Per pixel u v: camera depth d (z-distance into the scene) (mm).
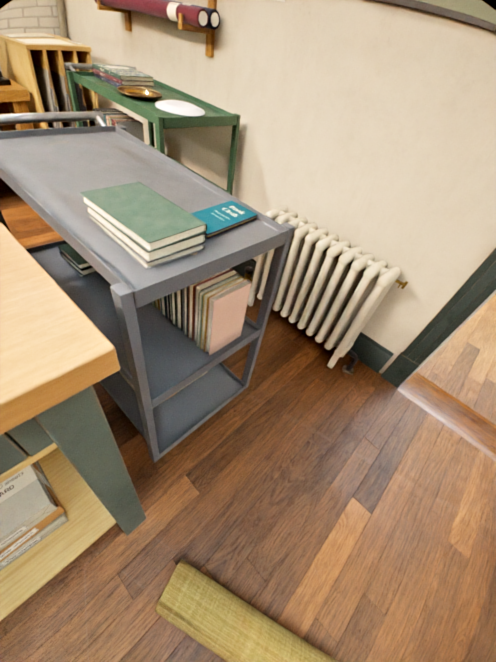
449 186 1045
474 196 1011
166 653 791
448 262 1152
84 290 964
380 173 1173
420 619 926
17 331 332
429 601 962
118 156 872
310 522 1059
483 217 1020
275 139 1412
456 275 1154
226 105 1513
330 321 1425
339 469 1206
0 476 390
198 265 574
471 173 990
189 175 858
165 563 918
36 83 1763
